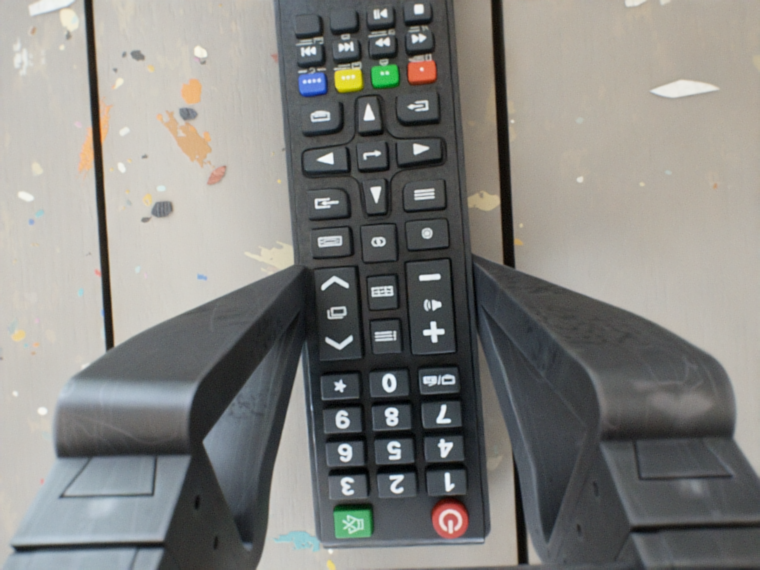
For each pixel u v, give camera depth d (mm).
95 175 160
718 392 72
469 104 150
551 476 103
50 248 162
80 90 160
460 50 150
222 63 156
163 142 158
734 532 63
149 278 159
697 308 146
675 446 72
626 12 146
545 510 102
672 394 72
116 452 73
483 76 150
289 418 157
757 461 146
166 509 67
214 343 87
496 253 151
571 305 99
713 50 144
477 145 150
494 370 124
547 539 100
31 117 161
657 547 62
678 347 79
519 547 166
